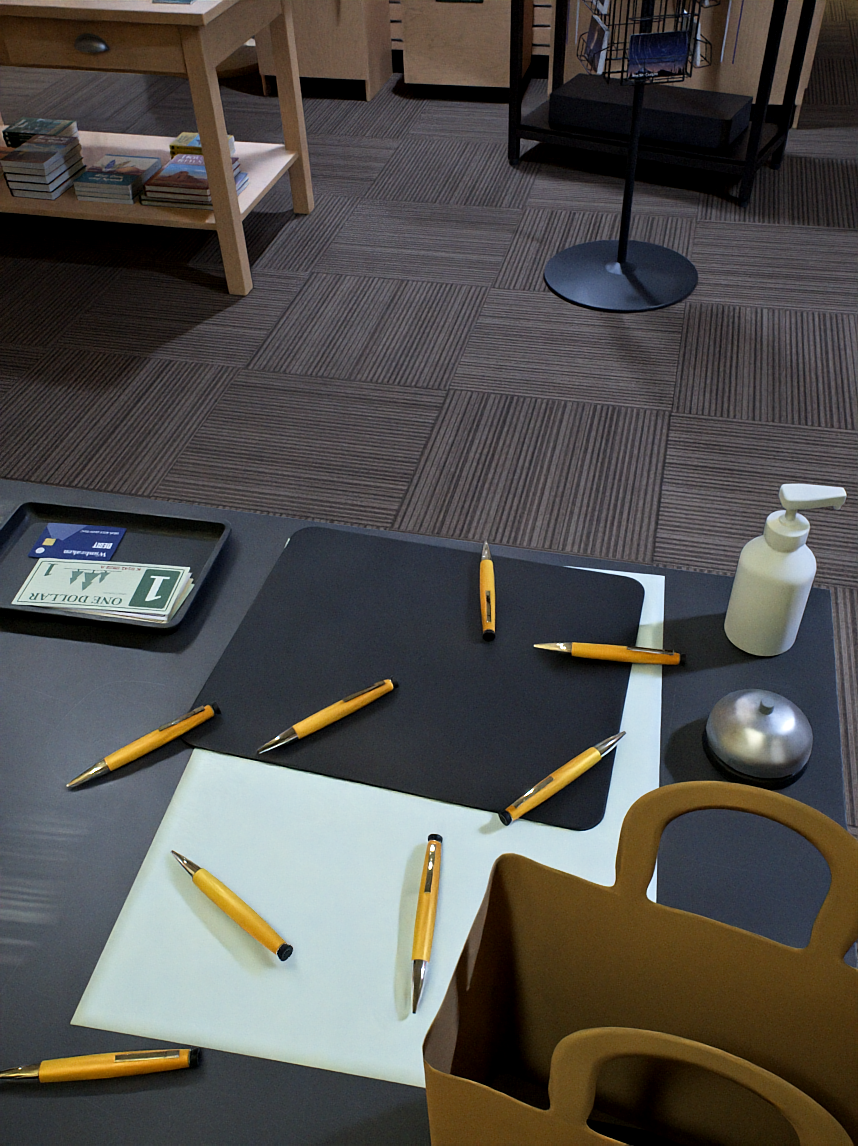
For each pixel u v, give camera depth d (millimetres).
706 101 3623
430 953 698
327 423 2662
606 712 854
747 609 872
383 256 3376
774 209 3534
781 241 3352
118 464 2556
